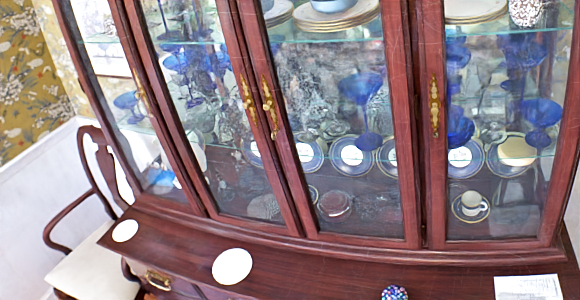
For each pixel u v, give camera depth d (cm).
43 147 140.2
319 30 72.5
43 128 143.2
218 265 85.0
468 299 69.5
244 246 92.5
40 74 146.3
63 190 146.9
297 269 84.1
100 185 172.3
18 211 118.8
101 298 94.8
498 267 76.7
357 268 83.3
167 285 90.6
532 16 62.3
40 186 134.1
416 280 77.5
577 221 118.9
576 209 117.0
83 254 113.0
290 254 89.4
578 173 111.5
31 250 119.2
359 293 75.5
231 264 85.5
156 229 97.7
